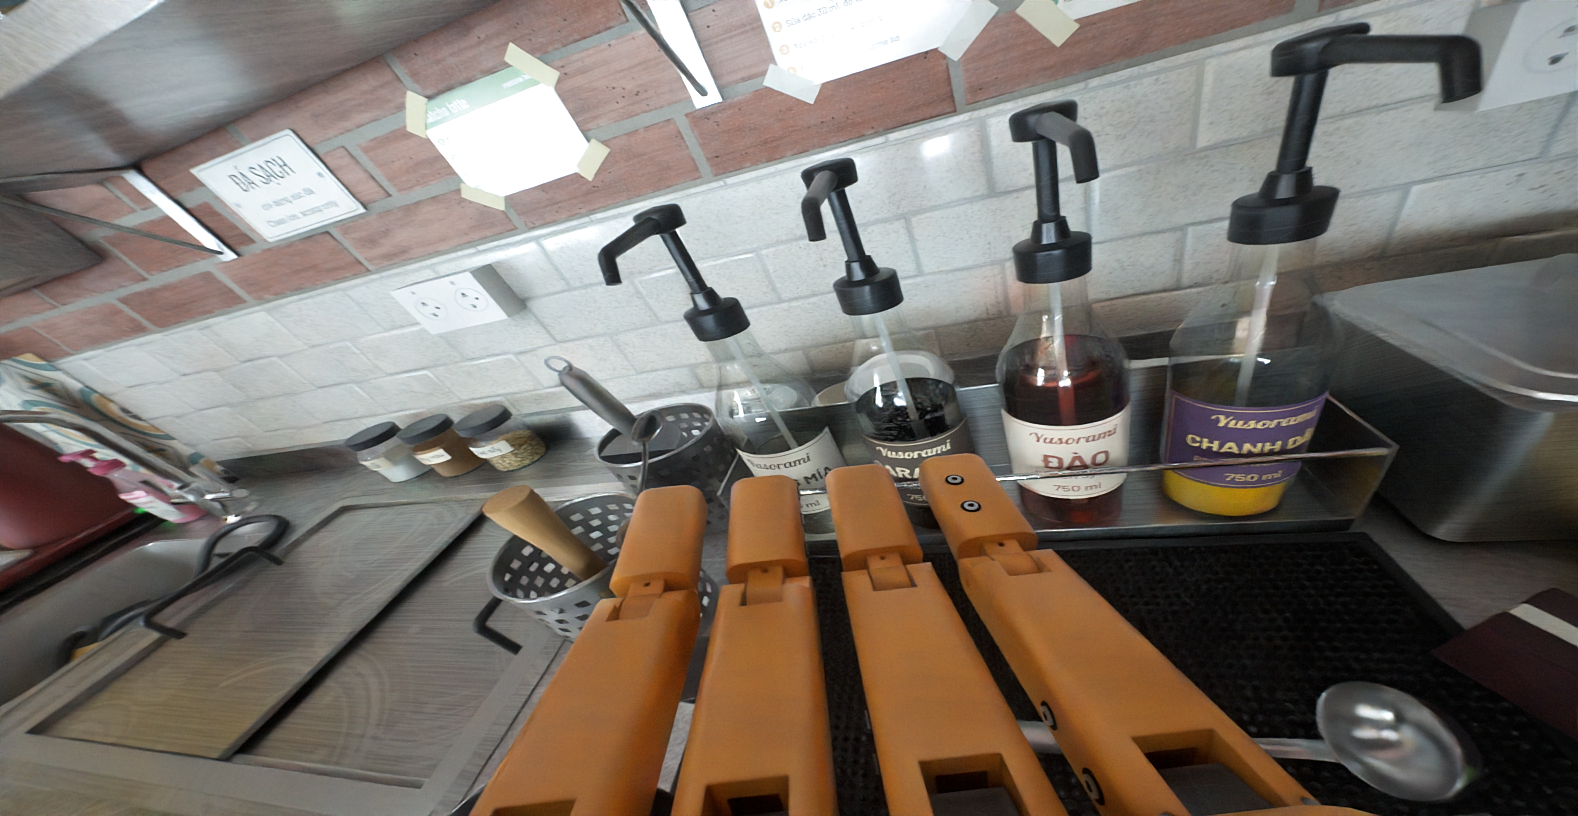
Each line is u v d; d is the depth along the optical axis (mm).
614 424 435
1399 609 285
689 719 345
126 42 320
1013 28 390
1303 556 329
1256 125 410
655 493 111
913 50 405
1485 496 284
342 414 858
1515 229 435
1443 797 199
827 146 466
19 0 347
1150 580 339
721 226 532
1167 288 513
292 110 510
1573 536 294
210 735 451
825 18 399
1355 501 326
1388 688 224
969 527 93
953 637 67
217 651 556
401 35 433
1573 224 427
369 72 476
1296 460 303
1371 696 240
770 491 108
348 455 908
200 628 603
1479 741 231
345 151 533
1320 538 333
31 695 558
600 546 532
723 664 67
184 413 927
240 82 433
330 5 348
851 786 279
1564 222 427
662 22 413
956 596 371
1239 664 287
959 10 385
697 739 56
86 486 912
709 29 416
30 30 311
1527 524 292
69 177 540
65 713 530
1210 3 366
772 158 479
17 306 780
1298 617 295
